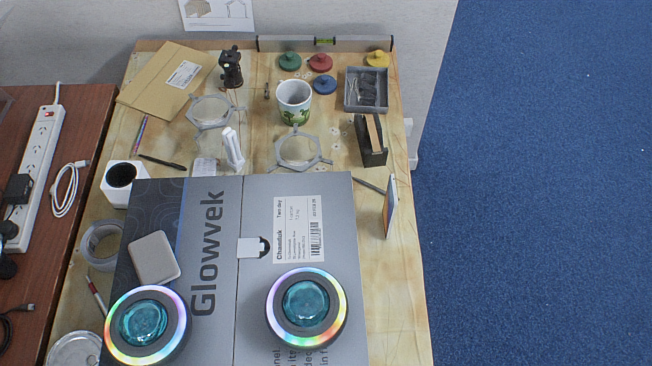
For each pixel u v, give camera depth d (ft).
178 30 4.971
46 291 3.455
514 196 6.756
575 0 9.096
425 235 6.434
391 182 3.333
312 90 4.543
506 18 8.782
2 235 3.541
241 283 3.056
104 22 4.880
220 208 3.349
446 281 6.090
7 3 4.644
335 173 3.503
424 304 3.430
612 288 6.020
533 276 6.122
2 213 3.800
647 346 5.613
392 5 4.718
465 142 7.266
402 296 3.463
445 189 6.820
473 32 8.576
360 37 4.696
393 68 4.692
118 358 2.613
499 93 7.794
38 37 5.018
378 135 4.058
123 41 5.088
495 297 5.977
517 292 6.010
